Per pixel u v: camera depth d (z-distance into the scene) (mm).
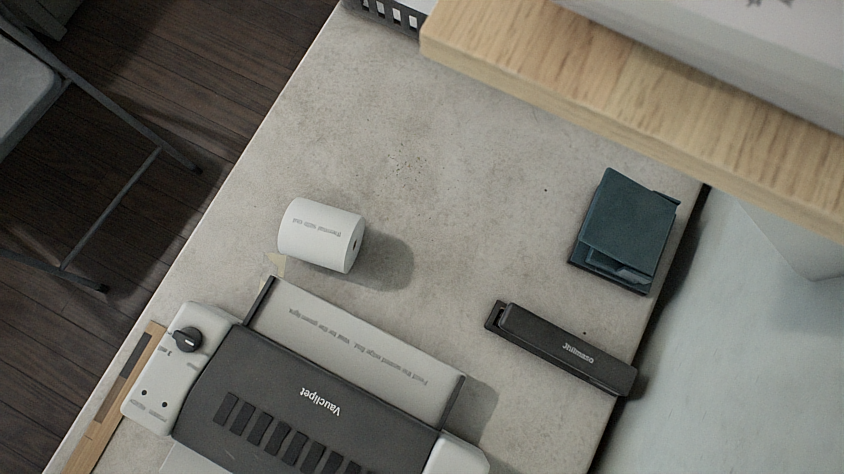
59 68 1038
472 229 625
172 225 1396
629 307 601
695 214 662
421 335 595
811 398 325
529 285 608
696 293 552
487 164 645
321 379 516
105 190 1421
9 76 1027
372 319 600
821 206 194
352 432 499
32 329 1331
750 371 398
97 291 1354
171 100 1486
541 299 604
